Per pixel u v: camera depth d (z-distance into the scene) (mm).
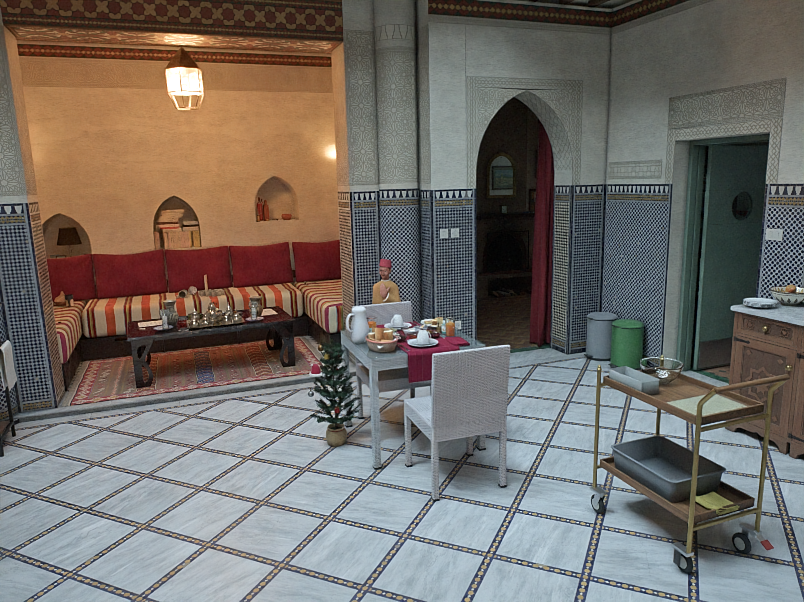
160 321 6005
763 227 4537
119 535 3250
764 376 4064
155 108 6922
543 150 6245
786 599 2624
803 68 4143
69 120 6644
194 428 4664
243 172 7381
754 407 2757
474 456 4070
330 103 7602
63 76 6550
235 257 7375
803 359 3787
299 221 7723
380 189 5655
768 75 4386
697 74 4962
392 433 4477
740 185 5463
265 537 3200
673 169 5293
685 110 5106
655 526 3202
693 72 4997
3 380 4248
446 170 5496
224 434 4537
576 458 4000
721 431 4351
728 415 2706
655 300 5635
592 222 6149
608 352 6052
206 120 7133
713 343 5687
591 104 5908
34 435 4605
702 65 4908
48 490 3756
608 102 5972
